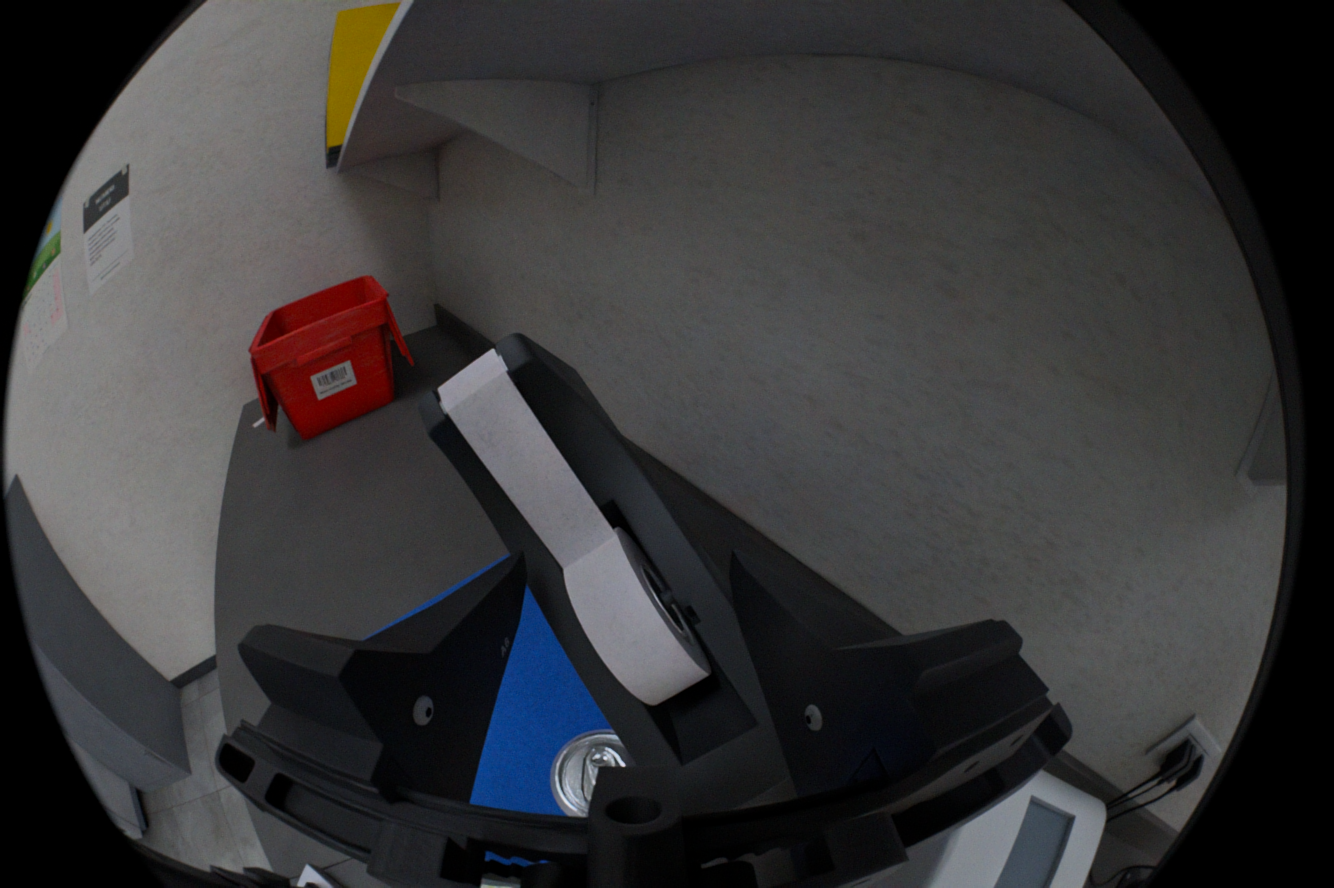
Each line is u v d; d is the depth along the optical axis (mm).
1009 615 246
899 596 337
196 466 673
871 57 158
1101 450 157
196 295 508
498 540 507
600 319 521
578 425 121
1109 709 151
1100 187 92
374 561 454
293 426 617
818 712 70
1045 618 216
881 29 112
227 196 450
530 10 133
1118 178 76
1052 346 168
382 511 525
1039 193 131
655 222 381
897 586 336
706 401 439
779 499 415
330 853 160
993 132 132
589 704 348
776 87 221
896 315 251
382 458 620
